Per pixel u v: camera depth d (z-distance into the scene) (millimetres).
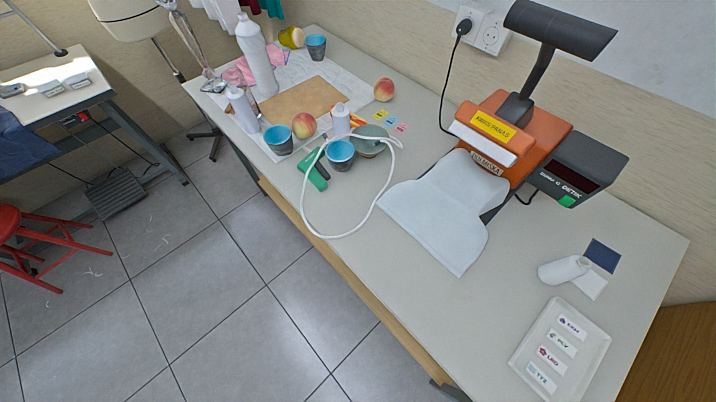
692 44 456
